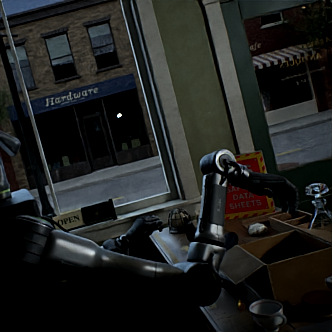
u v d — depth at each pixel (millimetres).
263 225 1699
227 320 1103
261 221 1783
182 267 984
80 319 2491
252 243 1279
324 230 1283
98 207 2426
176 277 933
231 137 2451
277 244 1282
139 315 2502
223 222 1029
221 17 2384
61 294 999
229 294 1246
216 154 1057
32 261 835
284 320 956
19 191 1263
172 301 2168
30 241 843
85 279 873
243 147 2437
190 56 2412
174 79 2417
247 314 1107
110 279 903
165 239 1967
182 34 2402
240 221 1934
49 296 989
